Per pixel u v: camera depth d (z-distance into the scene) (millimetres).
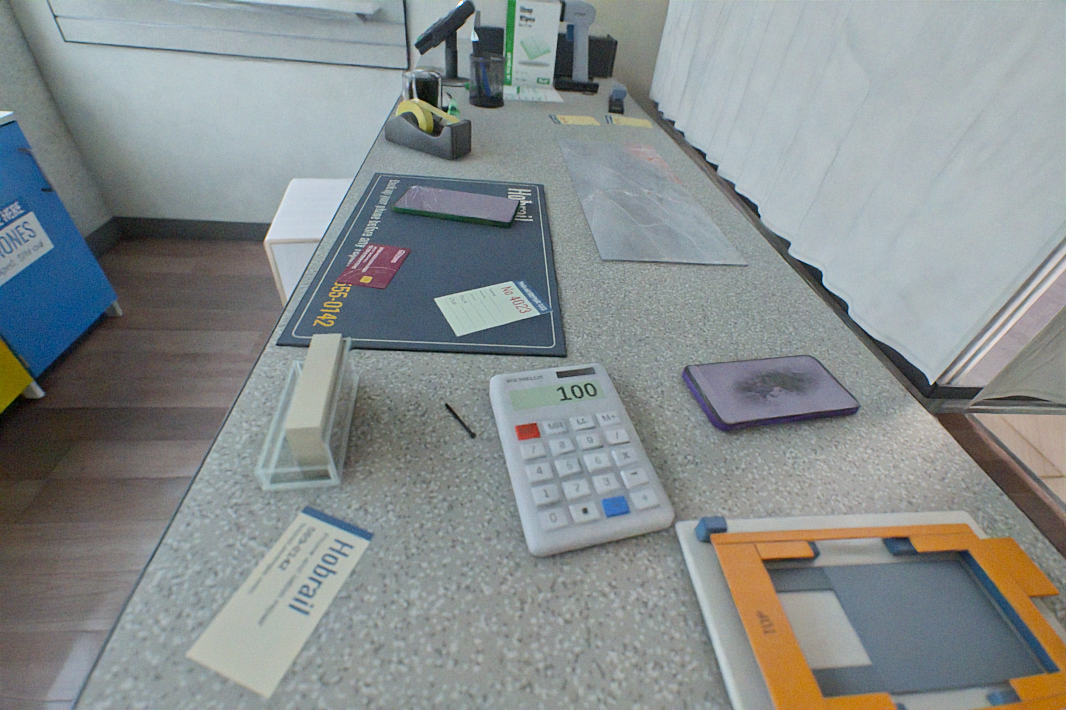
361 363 408
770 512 332
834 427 402
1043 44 367
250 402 364
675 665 254
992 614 279
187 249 2140
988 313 418
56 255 1464
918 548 296
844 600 278
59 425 1374
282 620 253
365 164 748
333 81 1848
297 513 299
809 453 377
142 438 1367
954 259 442
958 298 443
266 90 1847
